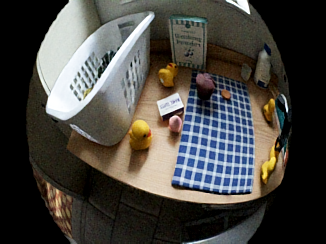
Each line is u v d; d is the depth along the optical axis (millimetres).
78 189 1101
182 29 439
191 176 348
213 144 382
